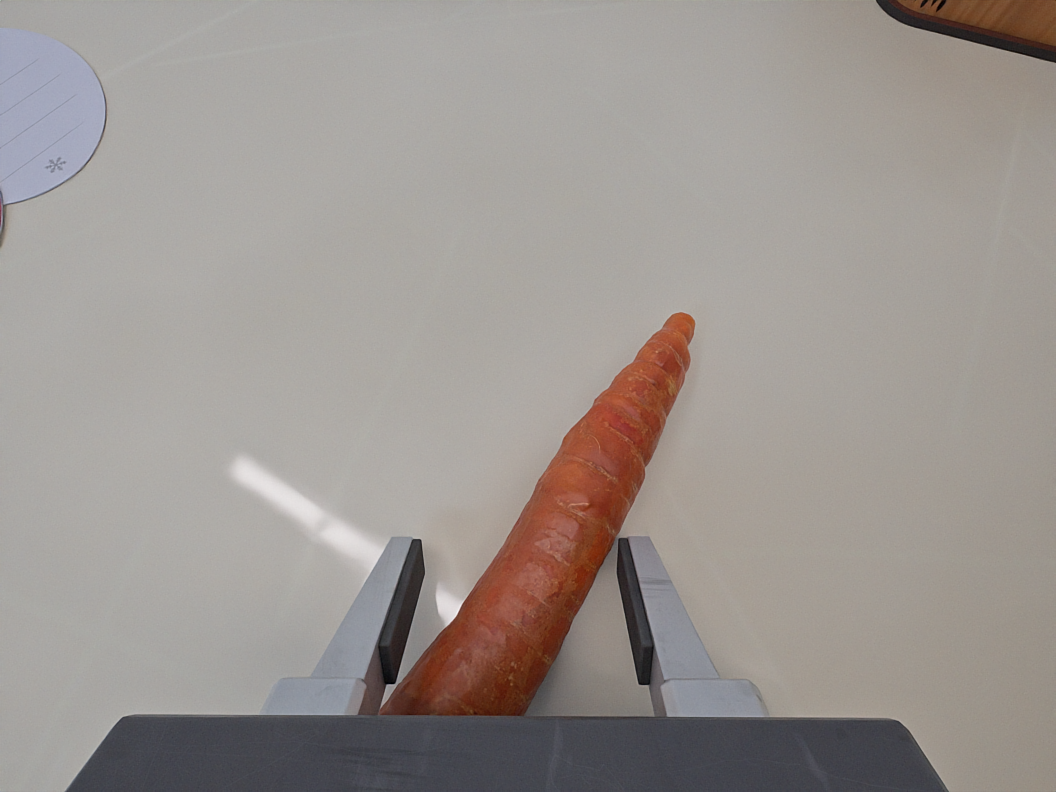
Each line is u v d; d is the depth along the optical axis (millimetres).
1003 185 172
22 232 163
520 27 194
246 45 190
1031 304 157
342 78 185
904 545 134
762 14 198
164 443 141
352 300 156
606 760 59
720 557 132
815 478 139
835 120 181
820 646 126
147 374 147
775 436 143
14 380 146
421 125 178
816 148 177
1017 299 158
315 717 65
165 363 149
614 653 125
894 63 190
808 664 125
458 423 143
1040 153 177
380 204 167
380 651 96
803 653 125
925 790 56
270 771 59
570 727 63
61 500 136
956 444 143
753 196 170
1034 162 175
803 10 199
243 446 141
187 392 146
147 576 130
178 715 66
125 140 175
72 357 149
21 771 116
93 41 190
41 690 121
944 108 183
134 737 63
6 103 179
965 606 129
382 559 116
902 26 196
